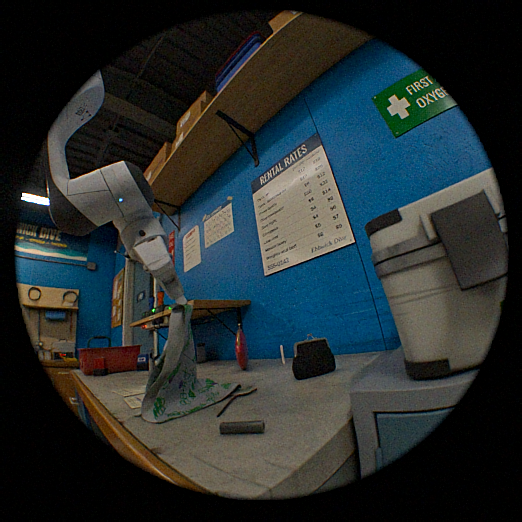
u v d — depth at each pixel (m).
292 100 0.976
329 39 0.717
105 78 1.411
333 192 0.749
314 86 0.891
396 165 0.615
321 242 0.753
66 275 2.596
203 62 1.677
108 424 0.254
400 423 0.166
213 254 1.234
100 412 0.303
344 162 0.742
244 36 1.494
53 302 2.361
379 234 0.227
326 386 0.346
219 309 0.980
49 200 0.304
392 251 0.211
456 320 0.166
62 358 2.049
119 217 0.423
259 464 0.151
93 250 2.957
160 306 1.098
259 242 0.982
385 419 0.176
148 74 1.673
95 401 0.370
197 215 1.445
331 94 0.820
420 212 0.201
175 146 1.266
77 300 2.586
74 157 2.292
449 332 0.168
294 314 0.792
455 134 0.500
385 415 0.178
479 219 0.151
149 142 2.341
